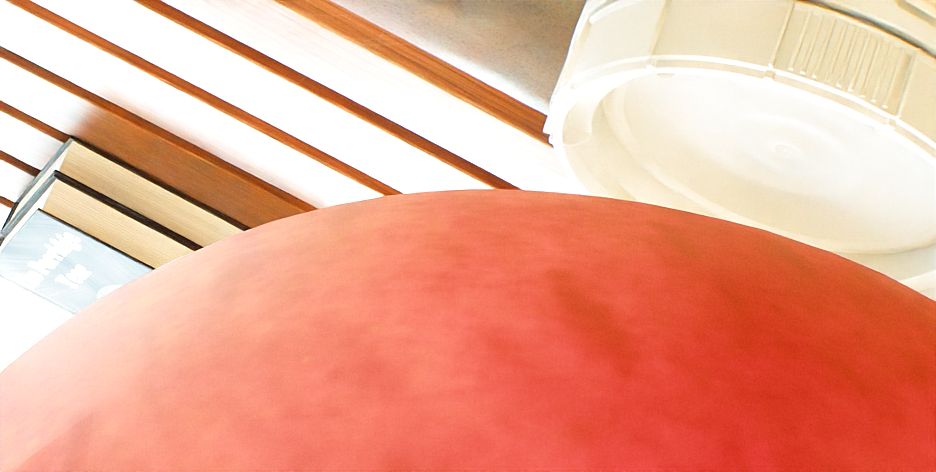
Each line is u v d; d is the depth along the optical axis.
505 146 1.442
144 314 0.089
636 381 0.077
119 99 1.615
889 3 1.156
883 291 0.090
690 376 0.077
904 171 1.232
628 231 0.089
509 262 0.084
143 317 0.089
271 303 0.085
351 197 1.601
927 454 0.077
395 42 1.410
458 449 0.075
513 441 0.075
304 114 1.518
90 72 1.595
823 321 0.083
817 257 0.092
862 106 1.143
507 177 1.478
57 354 0.091
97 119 1.660
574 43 1.275
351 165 1.556
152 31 1.502
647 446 0.074
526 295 0.082
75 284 1.787
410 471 0.074
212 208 1.736
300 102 1.505
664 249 0.087
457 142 1.464
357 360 0.079
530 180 1.468
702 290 0.083
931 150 1.148
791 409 0.077
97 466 0.081
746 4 1.172
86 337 0.091
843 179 1.267
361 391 0.078
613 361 0.078
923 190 1.240
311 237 0.090
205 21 1.459
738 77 1.161
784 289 0.085
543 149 1.424
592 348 0.078
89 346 0.089
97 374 0.086
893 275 1.305
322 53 1.433
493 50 1.766
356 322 0.081
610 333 0.079
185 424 0.080
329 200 1.620
